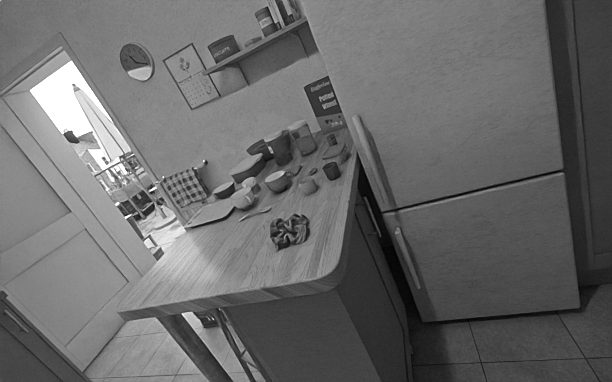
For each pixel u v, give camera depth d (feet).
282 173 3.749
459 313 4.288
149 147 6.890
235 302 2.271
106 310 8.101
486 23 2.697
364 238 3.389
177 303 2.448
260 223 3.115
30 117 7.862
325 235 2.386
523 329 4.003
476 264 3.857
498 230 3.576
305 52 5.129
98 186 8.987
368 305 2.814
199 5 5.229
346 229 2.399
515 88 2.874
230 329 6.411
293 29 4.633
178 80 5.923
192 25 5.413
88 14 5.765
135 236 9.625
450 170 3.378
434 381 3.903
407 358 3.591
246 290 2.186
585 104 3.045
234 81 5.712
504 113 2.993
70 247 7.779
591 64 2.887
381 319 3.101
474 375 3.774
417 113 3.180
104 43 5.965
